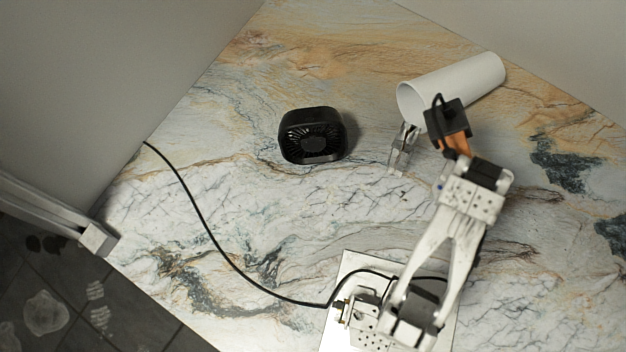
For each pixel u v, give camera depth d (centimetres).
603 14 55.4
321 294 66.1
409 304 39.9
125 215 71.6
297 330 64.7
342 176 71.6
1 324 138.1
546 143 71.4
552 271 65.1
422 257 40.6
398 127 73.7
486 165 40.9
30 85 49.2
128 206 72.1
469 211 39.8
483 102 74.2
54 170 60.5
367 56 78.2
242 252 68.7
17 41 44.1
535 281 64.9
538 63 72.3
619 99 66.6
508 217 68.0
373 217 69.2
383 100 75.4
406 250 67.4
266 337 64.6
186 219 70.8
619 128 71.5
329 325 63.8
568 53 66.1
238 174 72.7
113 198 72.7
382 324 39.8
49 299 140.2
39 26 45.7
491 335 62.9
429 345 38.9
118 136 68.9
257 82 77.8
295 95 76.6
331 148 70.6
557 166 70.1
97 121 63.2
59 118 56.4
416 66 77.0
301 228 69.3
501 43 73.8
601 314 62.6
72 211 63.1
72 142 60.9
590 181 69.0
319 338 64.2
